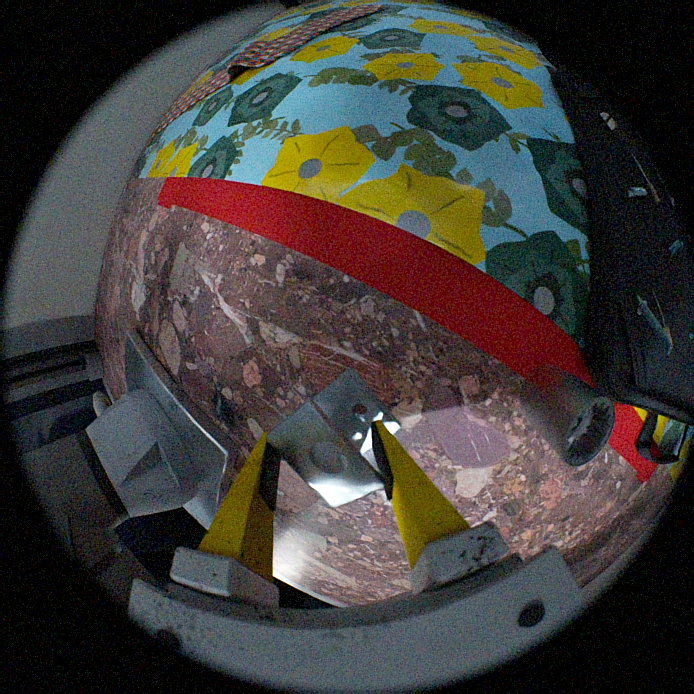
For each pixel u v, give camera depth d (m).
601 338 0.064
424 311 0.105
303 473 0.080
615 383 0.060
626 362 0.063
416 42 0.064
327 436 0.075
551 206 0.076
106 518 0.067
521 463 0.099
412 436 0.115
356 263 0.111
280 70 0.099
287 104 0.105
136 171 0.175
